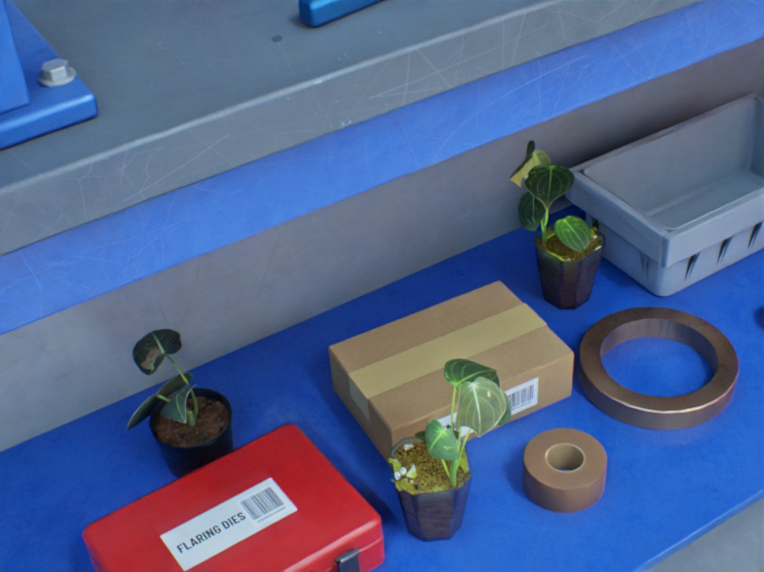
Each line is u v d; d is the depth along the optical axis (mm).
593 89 715
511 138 1516
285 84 569
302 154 619
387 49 592
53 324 1276
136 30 636
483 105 672
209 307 1388
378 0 637
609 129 1613
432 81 612
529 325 1314
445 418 1228
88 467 1277
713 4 735
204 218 606
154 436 1216
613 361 1358
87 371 1337
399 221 1485
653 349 1369
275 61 591
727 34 758
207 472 1164
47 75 556
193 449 1203
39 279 569
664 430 1261
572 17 643
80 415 1366
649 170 1549
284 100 567
